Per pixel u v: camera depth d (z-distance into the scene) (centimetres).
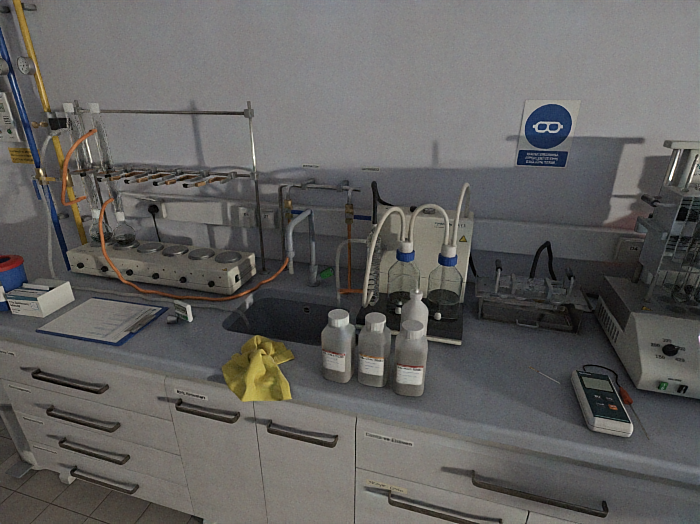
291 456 115.4
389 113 139.4
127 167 158.6
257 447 118.2
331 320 96.1
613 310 115.5
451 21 123.8
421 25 126.5
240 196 169.1
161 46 153.3
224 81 151.7
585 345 116.1
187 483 136.2
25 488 170.4
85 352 118.2
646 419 89.9
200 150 166.0
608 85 118.9
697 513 85.3
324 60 138.7
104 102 170.1
